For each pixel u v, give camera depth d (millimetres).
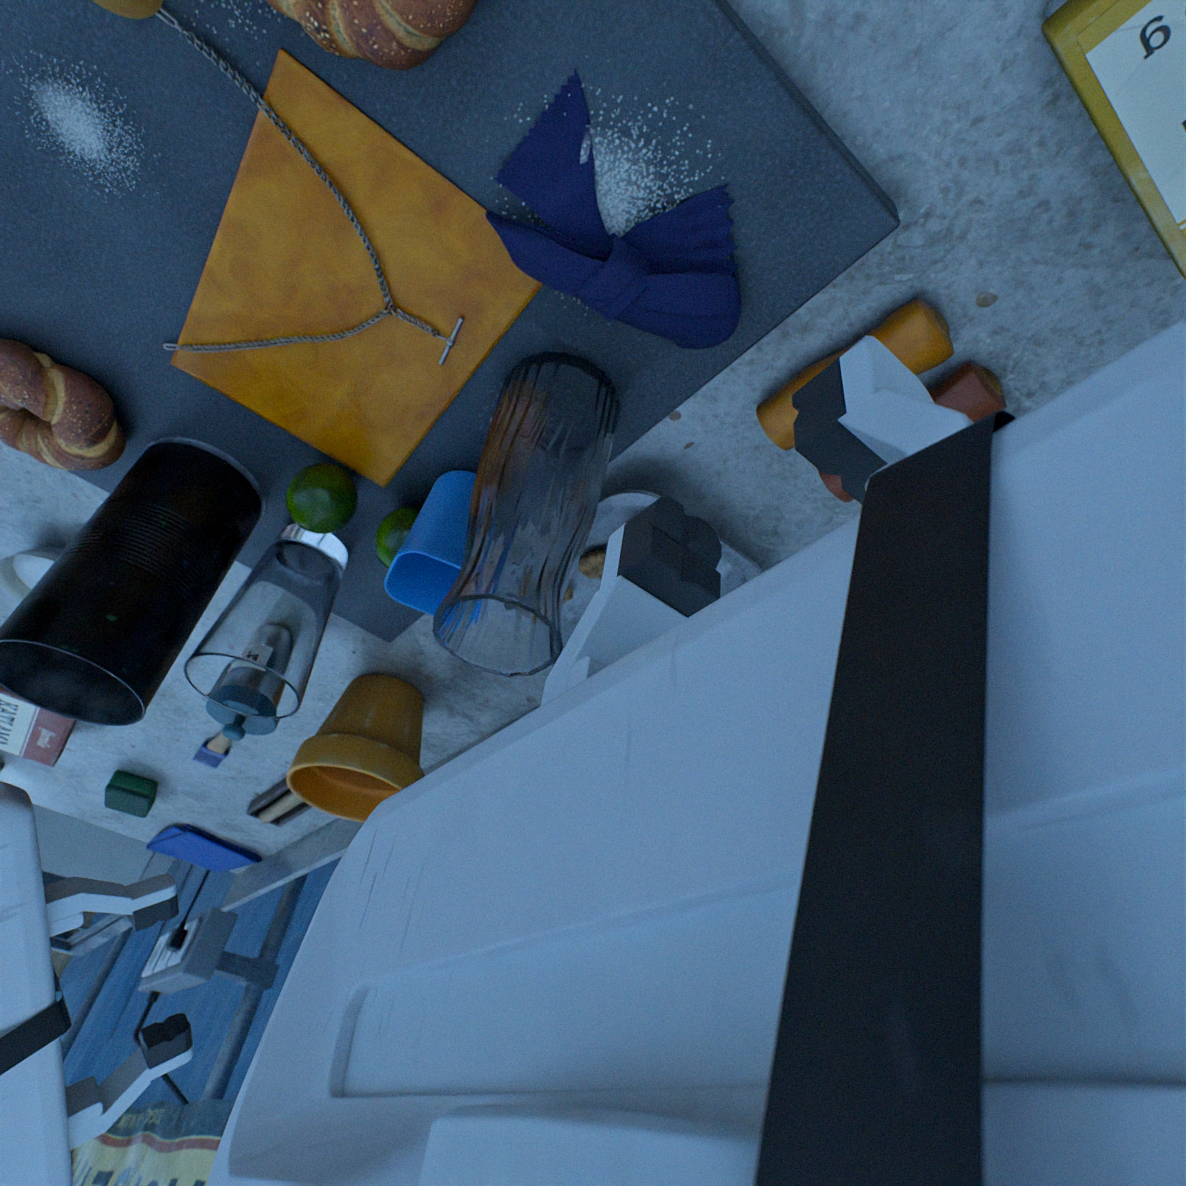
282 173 428
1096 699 52
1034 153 394
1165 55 324
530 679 833
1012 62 367
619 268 408
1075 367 477
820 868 56
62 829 1839
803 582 83
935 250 435
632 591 143
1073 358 473
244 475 609
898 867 51
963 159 400
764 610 86
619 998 78
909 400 98
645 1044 72
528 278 455
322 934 142
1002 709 57
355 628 805
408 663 843
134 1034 1646
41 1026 301
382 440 567
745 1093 59
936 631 61
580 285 422
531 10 357
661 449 570
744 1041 64
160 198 451
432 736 964
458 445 563
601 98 379
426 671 850
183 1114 1550
